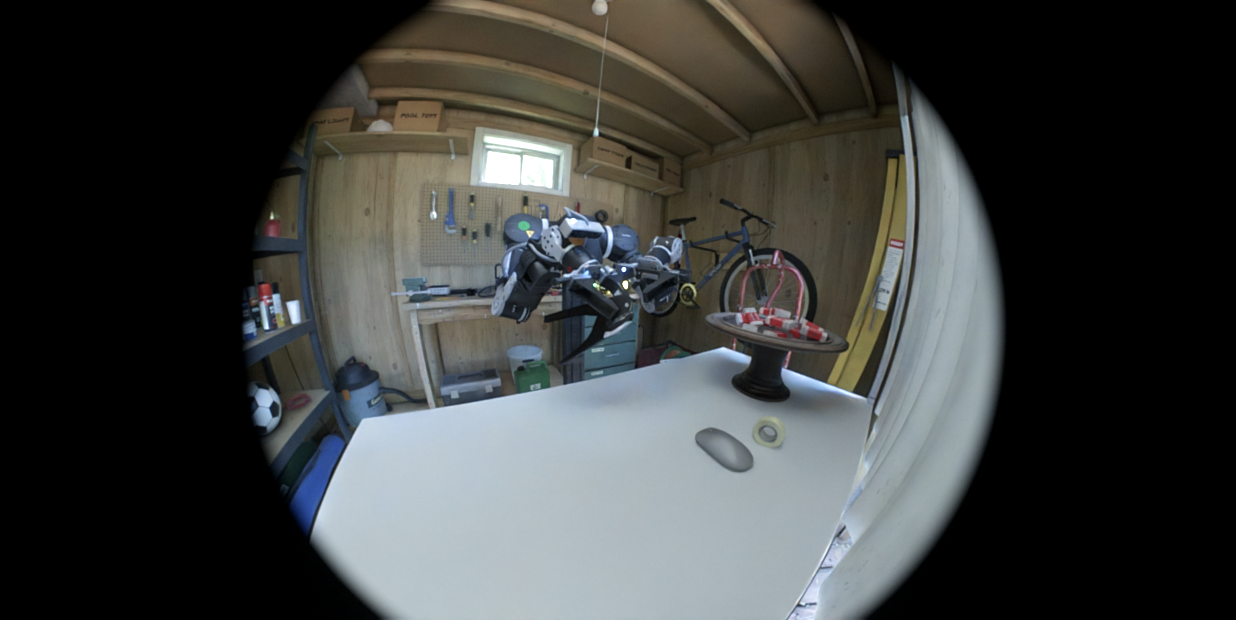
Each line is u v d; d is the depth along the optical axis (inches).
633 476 11.95
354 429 42.35
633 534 8.55
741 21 20.62
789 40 22.65
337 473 7.46
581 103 52.83
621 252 28.01
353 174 37.73
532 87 44.37
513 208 65.17
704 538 8.25
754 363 21.95
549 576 6.39
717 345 82.28
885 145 30.67
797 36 21.04
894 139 28.40
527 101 50.05
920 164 10.50
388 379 56.03
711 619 4.86
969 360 2.77
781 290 60.98
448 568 5.66
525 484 10.69
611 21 25.70
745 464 12.02
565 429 15.57
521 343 78.53
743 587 5.87
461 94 41.02
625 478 11.78
